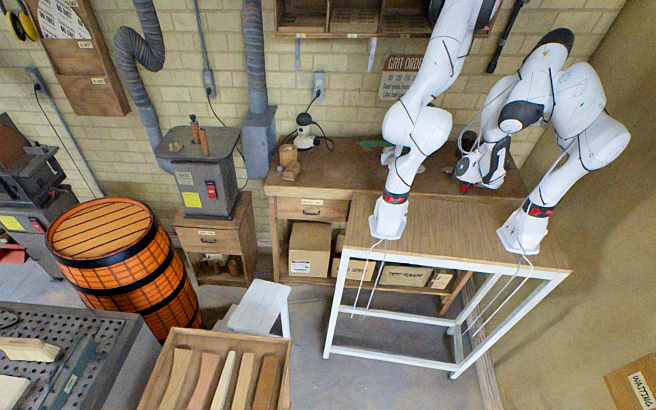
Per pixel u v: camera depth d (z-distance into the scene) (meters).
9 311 1.151
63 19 1.465
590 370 1.196
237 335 1.157
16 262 2.638
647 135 1.085
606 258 1.185
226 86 1.657
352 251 1.247
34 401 0.965
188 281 1.722
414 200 1.373
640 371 0.971
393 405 1.871
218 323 1.973
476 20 0.863
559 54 0.770
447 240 1.227
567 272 1.134
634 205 1.101
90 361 1.034
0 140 1.675
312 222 2.250
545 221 1.120
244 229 2.048
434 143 0.982
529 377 1.524
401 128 0.983
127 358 1.100
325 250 1.963
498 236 1.232
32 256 2.261
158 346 1.309
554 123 0.871
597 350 1.177
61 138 2.020
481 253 1.182
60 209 2.035
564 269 1.127
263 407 1.010
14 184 1.732
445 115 0.933
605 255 1.191
